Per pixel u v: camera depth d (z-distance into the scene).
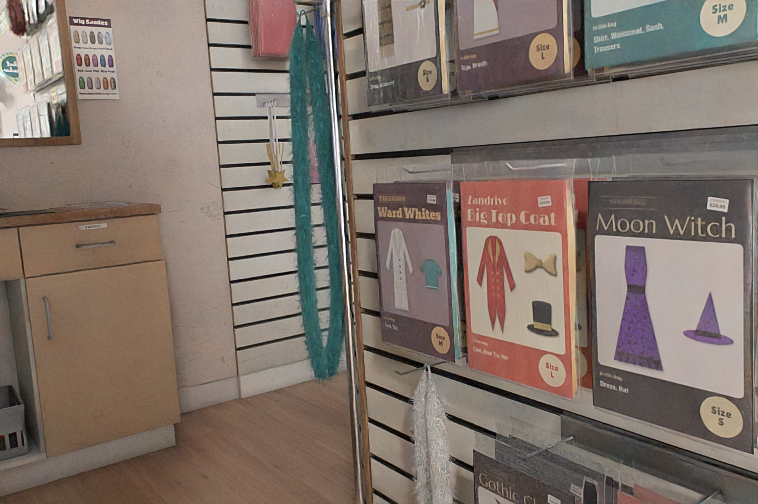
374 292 1.774
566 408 1.298
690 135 1.044
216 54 2.911
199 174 2.924
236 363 3.075
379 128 1.670
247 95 3.017
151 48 2.776
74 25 2.605
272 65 3.061
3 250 2.177
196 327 2.963
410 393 1.699
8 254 2.186
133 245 2.403
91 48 2.644
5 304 2.532
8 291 2.489
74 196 2.649
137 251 2.412
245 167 3.020
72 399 2.324
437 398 1.415
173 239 2.879
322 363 1.733
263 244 3.095
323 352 1.734
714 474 1.072
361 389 1.871
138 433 2.459
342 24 1.744
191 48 2.869
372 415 1.853
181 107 2.861
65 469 2.385
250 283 3.072
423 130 1.537
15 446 2.365
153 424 2.488
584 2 0.988
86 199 2.674
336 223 1.699
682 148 1.048
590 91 1.170
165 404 2.508
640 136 1.111
